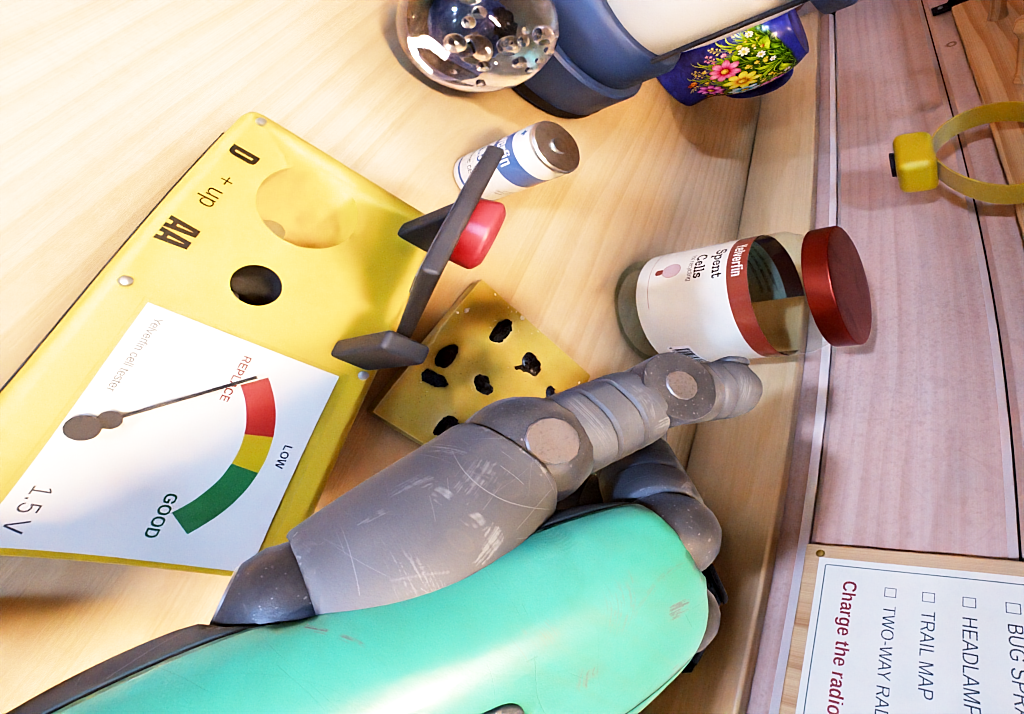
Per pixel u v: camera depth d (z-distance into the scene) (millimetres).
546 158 256
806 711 274
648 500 121
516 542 97
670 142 480
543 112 352
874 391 387
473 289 278
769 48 429
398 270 204
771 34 420
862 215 497
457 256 141
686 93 492
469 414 265
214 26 200
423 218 195
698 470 409
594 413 126
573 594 89
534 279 324
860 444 369
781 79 518
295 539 88
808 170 552
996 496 299
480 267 294
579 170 372
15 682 137
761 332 322
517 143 257
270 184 189
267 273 171
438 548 87
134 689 64
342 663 70
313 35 233
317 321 177
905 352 391
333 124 237
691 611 106
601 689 90
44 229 155
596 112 380
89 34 169
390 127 261
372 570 82
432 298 268
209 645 70
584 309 355
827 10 259
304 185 194
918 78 571
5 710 135
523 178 270
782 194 552
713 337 341
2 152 149
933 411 352
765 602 329
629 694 94
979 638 253
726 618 326
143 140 178
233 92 204
